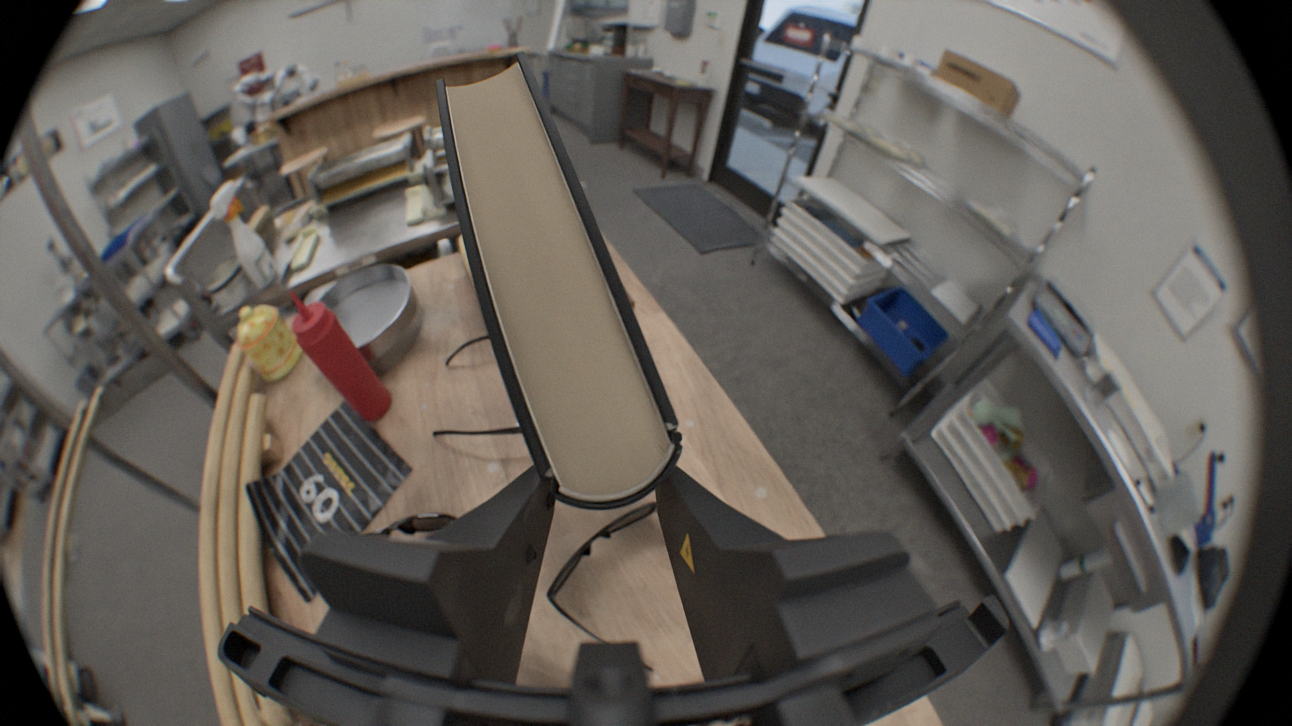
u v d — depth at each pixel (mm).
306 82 1957
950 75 718
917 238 1427
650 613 303
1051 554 828
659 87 2202
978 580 983
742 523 78
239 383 317
